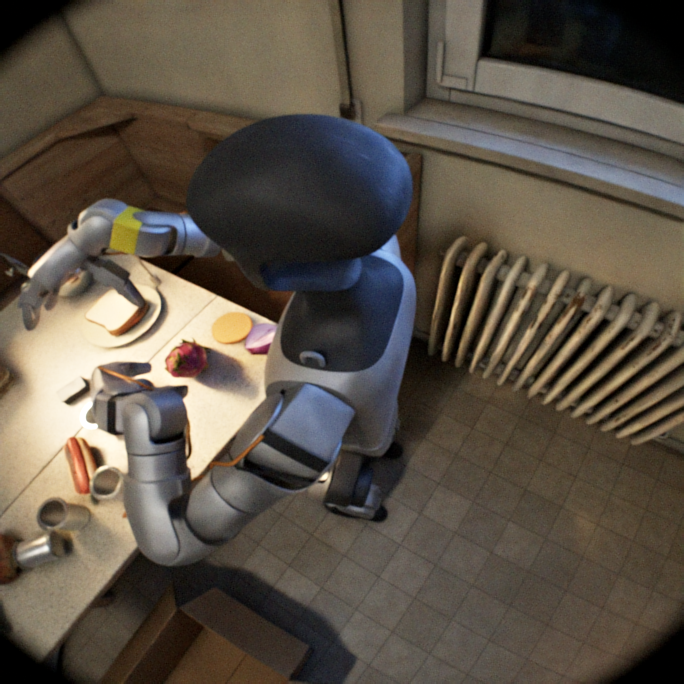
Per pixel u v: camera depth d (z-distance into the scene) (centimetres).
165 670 102.0
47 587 59.8
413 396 151.0
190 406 76.2
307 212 21.9
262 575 122.7
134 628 116.0
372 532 126.8
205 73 102.5
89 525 65.4
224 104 109.7
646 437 109.3
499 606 110.7
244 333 82.7
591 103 67.6
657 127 64.1
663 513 118.1
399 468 137.1
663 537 114.1
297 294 40.1
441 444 140.0
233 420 73.7
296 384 35.7
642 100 61.8
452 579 116.5
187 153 129.1
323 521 130.2
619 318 81.5
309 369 35.3
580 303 84.2
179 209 163.1
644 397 98.5
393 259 42.4
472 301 126.6
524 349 108.1
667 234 73.0
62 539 63.1
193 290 92.6
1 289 130.5
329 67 82.7
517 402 145.2
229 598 103.3
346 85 82.3
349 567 121.7
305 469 33.5
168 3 86.0
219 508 34.8
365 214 22.2
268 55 87.6
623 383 105.4
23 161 118.1
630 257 82.4
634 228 76.4
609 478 126.7
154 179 157.9
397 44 70.7
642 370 95.7
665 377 91.7
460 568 118.0
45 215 135.1
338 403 35.0
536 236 92.4
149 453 38.3
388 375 37.1
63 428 76.3
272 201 22.0
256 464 34.0
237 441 34.3
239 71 96.2
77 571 61.1
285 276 33.6
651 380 89.1
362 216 22.2
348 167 21.4
